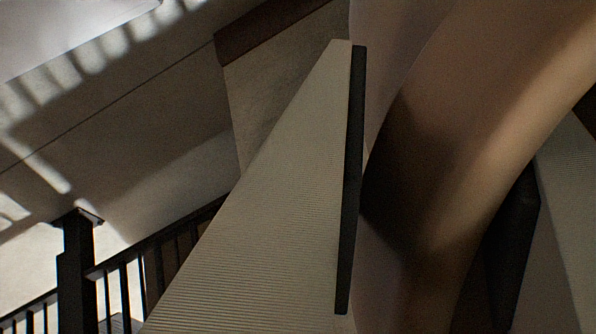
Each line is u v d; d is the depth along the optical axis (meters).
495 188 0.098
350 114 0.108
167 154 2.061
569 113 0.109
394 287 0.109
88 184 2.097
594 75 0.093
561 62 0.093
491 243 0.111
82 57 1.777
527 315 0.098
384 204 0.113
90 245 2.160
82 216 2.181
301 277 0.081
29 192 2.082
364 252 0.119
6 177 2.026
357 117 0.107
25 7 0.429
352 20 0.182
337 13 1.646
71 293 2.072
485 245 0.115
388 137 0.114
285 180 0.094
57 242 2.259
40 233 2.216
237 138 1.655
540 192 0.097
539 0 0.099
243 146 1.639
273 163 0.096
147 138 2.004
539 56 0.094
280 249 0.084
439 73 0.108
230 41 1.751
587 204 0.093
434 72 0.109
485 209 0.099
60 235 2.238
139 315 2.620
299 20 1.692
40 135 1.935
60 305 2.091
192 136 2.026
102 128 1.952
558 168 0.099
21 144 1.947
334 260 0.083
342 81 0.113
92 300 2.074
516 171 0.097
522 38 0.098
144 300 1.970
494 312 0.105
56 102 1.864
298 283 0.080
